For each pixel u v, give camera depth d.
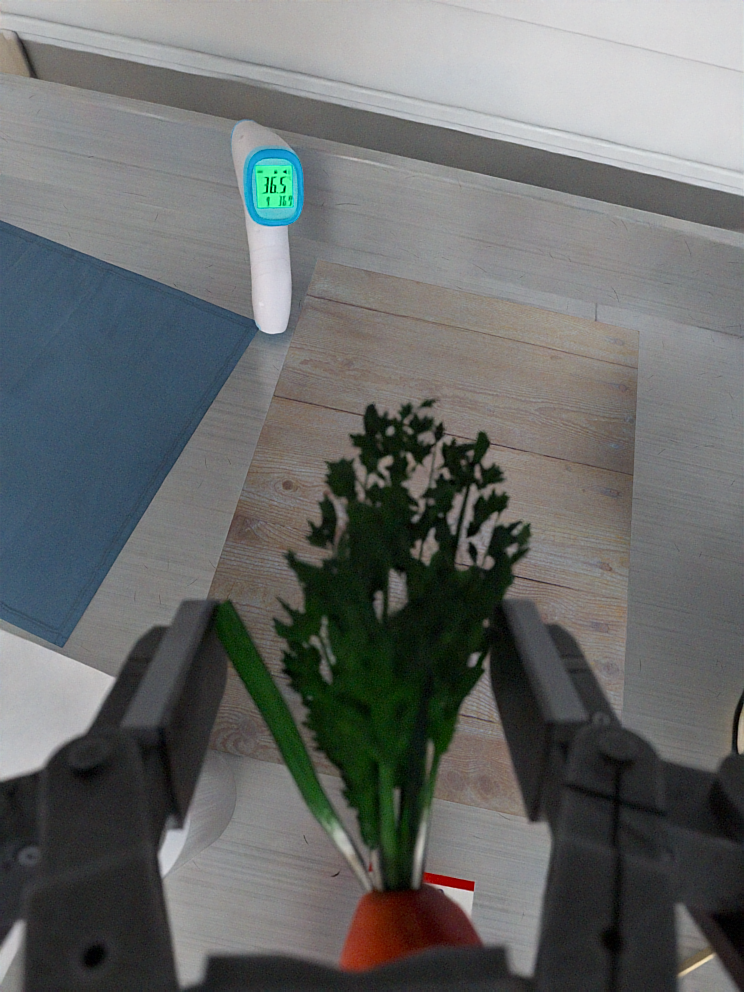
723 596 0.491
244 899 0.384
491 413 0.535
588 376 0.560
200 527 0.475
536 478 0.514
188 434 0.504
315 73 0.602
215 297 0.561
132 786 0.078
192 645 0.106
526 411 0.539
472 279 0.596
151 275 0.564
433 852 0.403
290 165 0.452
